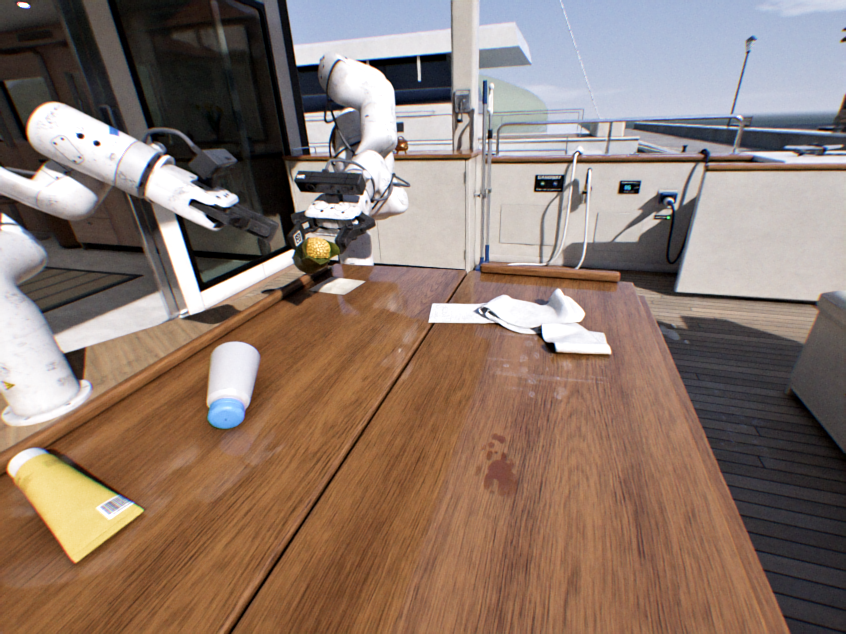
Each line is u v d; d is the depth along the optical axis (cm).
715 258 230.2
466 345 61.9
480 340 63.2
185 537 34.3
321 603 29.0
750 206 214.8
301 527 34.6
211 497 38.0
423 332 66.3
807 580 95.5
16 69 374.9
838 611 89.4
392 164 103.5
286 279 298.5
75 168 53.4
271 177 328.1
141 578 31.2
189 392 54.0
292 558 32.1
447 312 72.4
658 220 273.2
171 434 46.4
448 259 284.9
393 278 90.9
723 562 30.7
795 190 206.5
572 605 28.3
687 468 39.0
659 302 240.4
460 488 37.7
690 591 28.9
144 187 56.9
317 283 90.5
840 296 133.1
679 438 42.6
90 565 32.4
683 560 30.9
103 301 270.8
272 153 325.1
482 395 50.4
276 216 338.6
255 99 317.7
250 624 27.9
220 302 262.5
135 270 330.2
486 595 29.1
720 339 198.7
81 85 372.9
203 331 98.0
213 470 41.0
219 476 40.3
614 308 72.1
